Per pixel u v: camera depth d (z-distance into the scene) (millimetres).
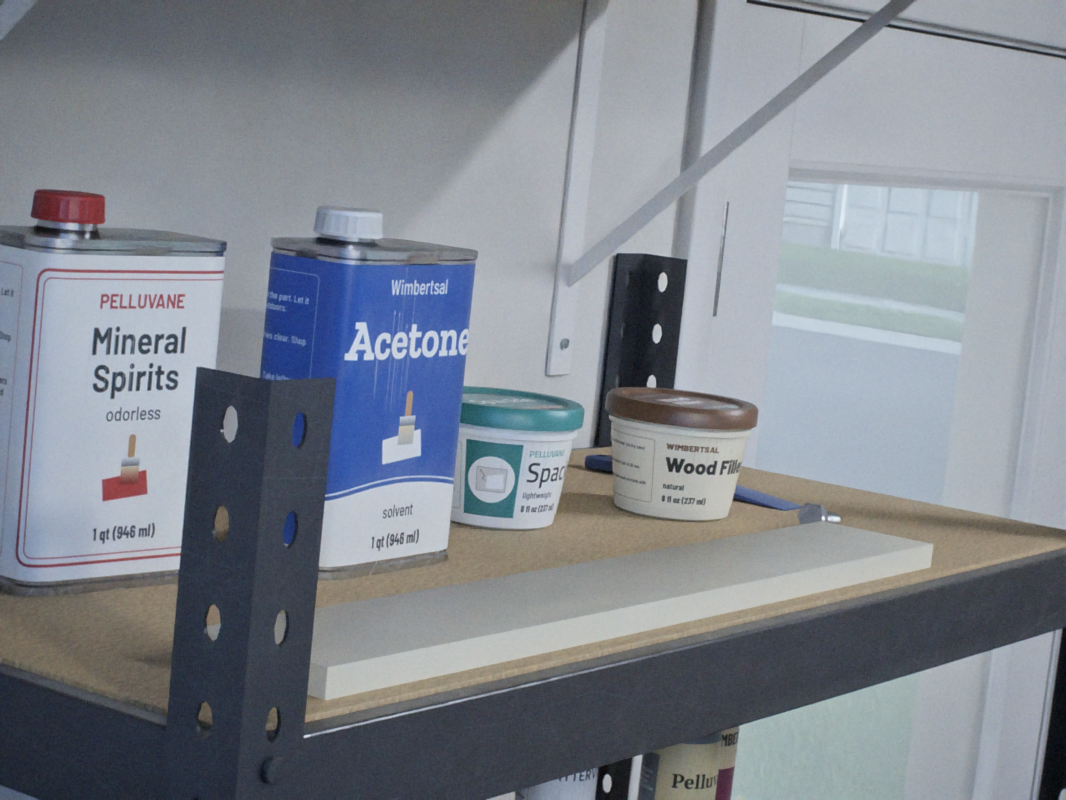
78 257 1173
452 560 1382
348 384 1284
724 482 1586
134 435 1214
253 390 957
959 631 1495
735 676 1280
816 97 2098
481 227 1742
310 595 989
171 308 1220
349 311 1278
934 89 2272
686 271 1887
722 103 1947
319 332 1284
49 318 1170
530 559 1407
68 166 1416
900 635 1430
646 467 1577
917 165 2266
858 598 1401
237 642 966
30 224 1399
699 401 1616
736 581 1329
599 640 1219
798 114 2078
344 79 1600
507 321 1784
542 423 1472
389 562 1333
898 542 1500
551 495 1498
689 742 1648
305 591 986
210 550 972
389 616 1160
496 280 1766
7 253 1183
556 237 1817
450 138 1699
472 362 1757
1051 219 2551
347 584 1290
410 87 1656
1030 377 2569
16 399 1180
